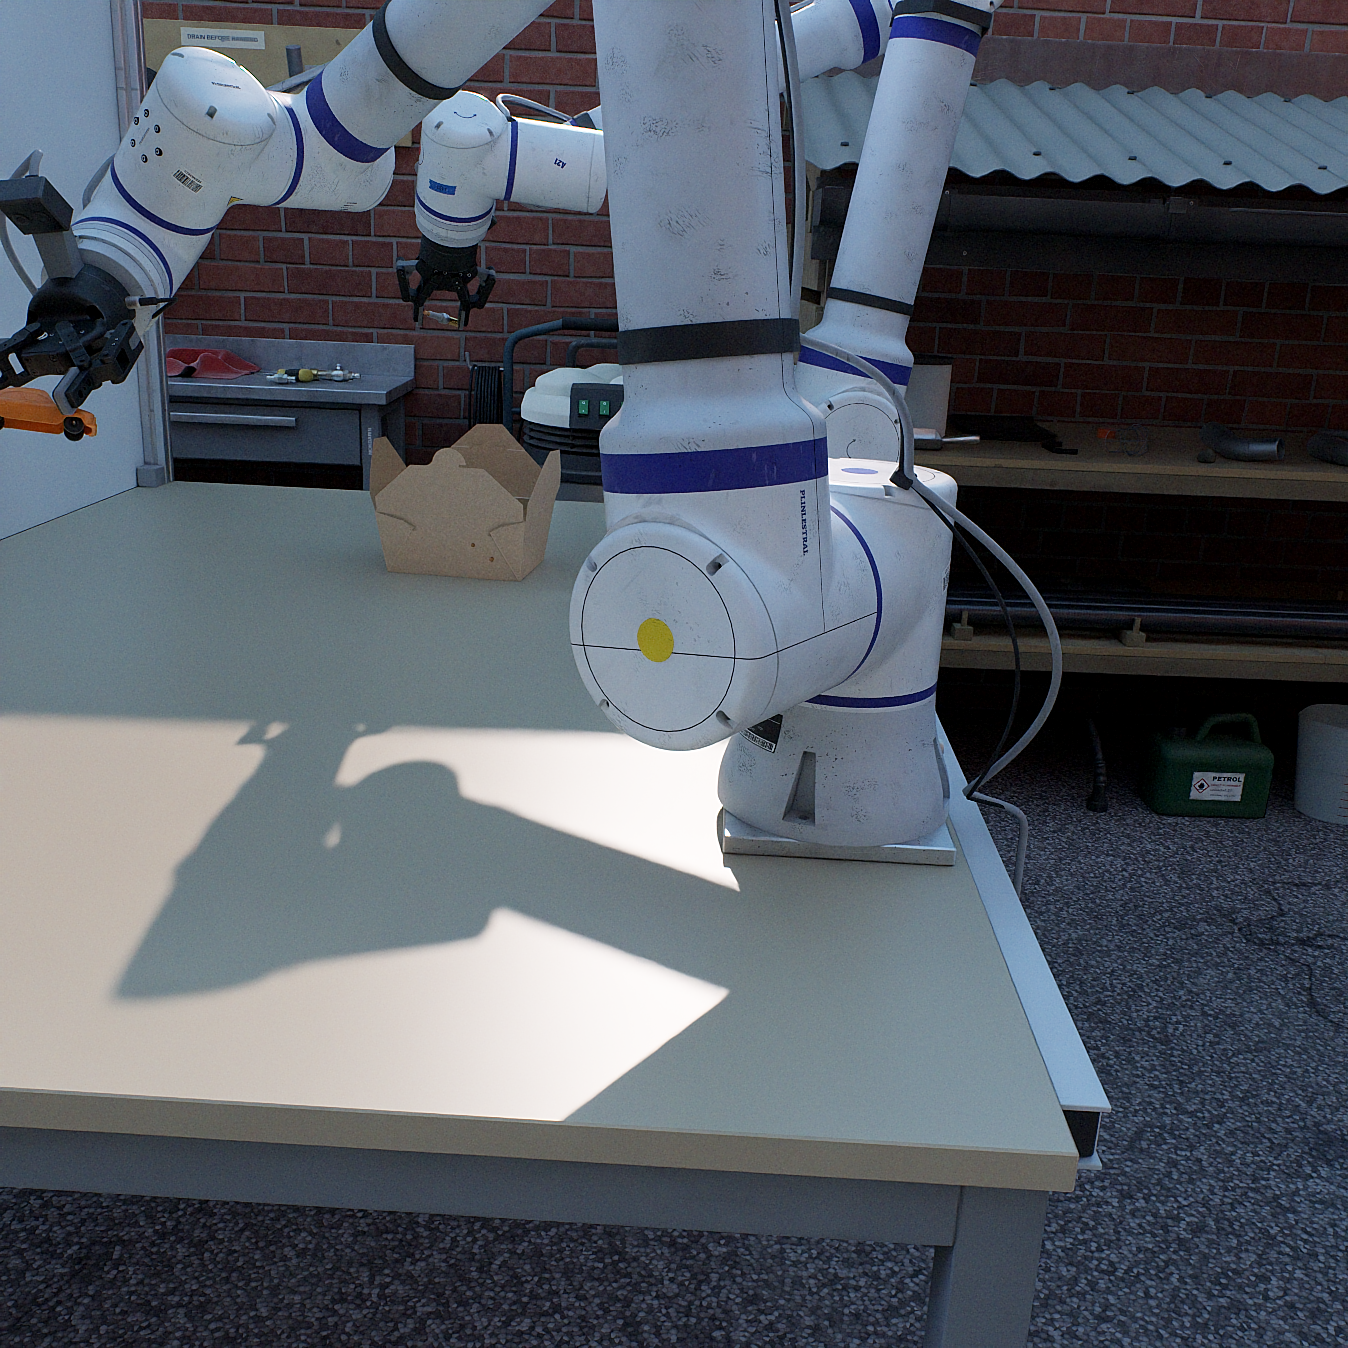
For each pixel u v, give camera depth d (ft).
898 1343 5.157
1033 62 10.850
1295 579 12.220
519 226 11.207
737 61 2.728
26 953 2.925
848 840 3.521
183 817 3.637
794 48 2.943
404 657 5.115
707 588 2.820
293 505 7.869
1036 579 10.569
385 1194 2.546
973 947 3.142
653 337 2.850
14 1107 2.479
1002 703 12.538
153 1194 2.565
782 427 2.843
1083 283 11.412
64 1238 5.490
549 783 3.983
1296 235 8.189
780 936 3.151
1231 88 10.931
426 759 4.122
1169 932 8.476
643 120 2.754
